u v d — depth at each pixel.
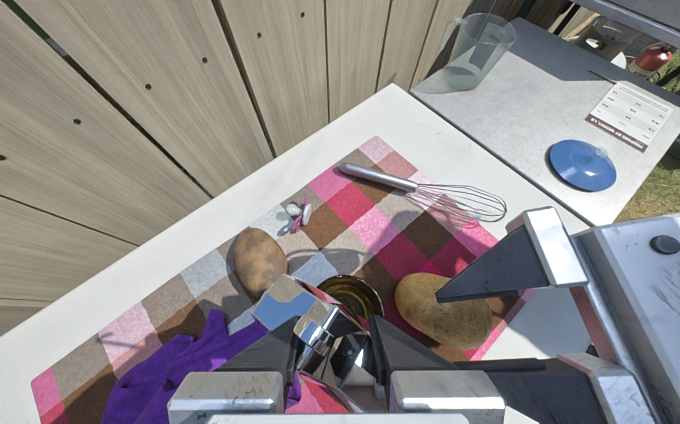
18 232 0.299
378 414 0.060
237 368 0.083
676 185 1.230
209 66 0.309
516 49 0.587
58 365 0.290
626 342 0.083
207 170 0.427
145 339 0.301
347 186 0.392
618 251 0.083
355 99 0.572
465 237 0.355
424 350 0.092
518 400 0.087
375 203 0.379
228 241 0.354
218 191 0.483
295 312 0.127
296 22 0.343
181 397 0.069
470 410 0.067
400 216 0.369
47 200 0.293
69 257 0.369
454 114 0.499
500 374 0.091
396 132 0.442
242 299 0.320
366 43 0.466
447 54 0.719
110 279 0.334
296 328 0.088
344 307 0.111
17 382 0.285
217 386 0.072
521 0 0.792
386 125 0.449
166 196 0.405
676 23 0.478
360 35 0.442
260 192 0.391
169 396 0.247
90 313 0.316
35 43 0.205
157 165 0.356
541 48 0.588
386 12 0.444
